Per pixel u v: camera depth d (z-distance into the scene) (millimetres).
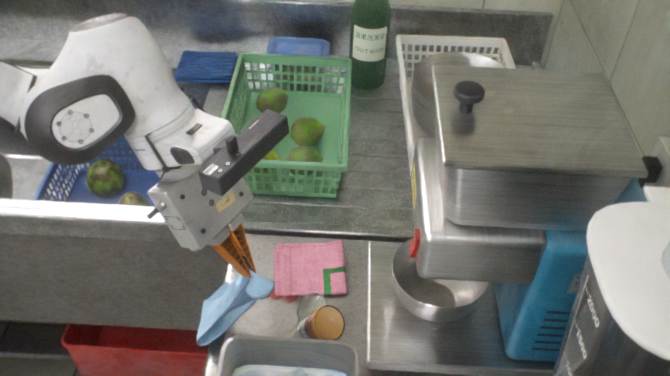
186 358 1587
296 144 1345
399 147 1357
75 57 719
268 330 1002
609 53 1236
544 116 775
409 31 1561
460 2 1535
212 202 846
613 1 1230
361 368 959
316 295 1041
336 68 1569
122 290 1327
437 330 971
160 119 766
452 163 708
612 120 773
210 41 1602
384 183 1274
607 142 742
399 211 1219
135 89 743
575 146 735
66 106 700
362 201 1235
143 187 1664
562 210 761
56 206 1199
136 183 1674
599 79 837
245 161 725
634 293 475
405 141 1368
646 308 465
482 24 1541
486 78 830
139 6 1549
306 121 1309
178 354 1576
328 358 853
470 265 809
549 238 789
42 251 1260
